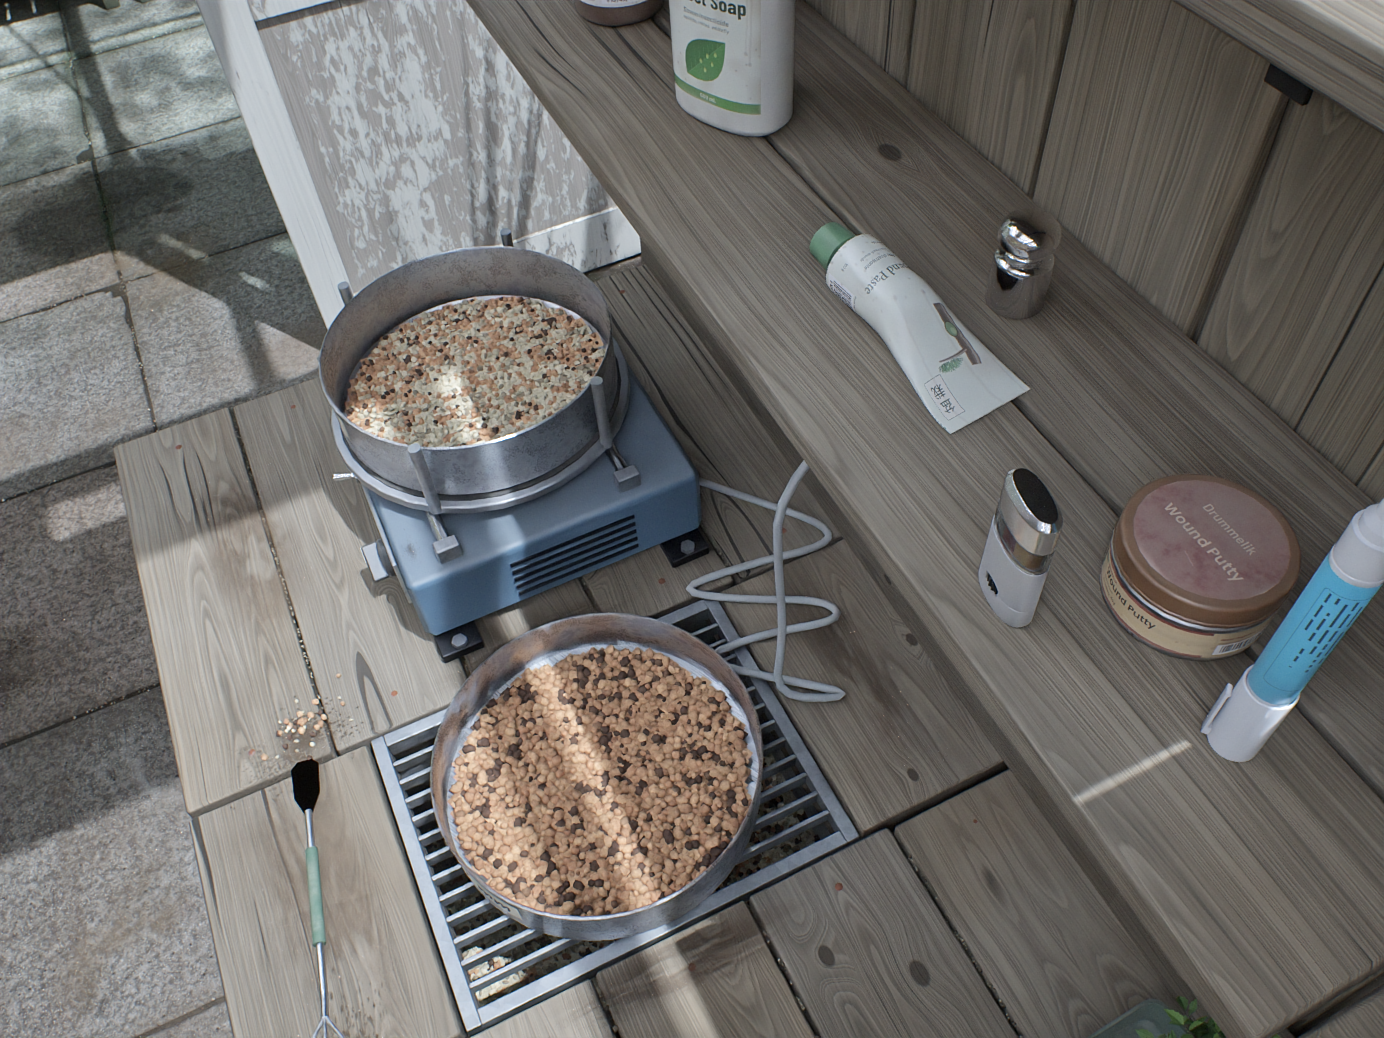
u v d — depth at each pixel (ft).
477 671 3.081
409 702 3.263
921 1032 2.639
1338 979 1.287
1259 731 1.389
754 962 2.759
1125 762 1.468
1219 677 1.538
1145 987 2.674
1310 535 1.678
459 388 3.433
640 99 2.506
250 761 3.171
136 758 6.351
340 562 3.594
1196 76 1.746
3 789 6.269
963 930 2.780
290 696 3.297
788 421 1.889
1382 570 1.124
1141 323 1.979
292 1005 2.750
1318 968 1.296
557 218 8.295
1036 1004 2.663
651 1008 2.703
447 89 7.198
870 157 2.326
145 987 5.550
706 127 2.424
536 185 8.011
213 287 8.932
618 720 3.114
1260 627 1.508
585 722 3.112
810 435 1.853
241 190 9.740
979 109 2.304
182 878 5.894
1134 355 1.931
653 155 2.369
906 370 1.885
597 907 2.783
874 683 3.222
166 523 3.735
